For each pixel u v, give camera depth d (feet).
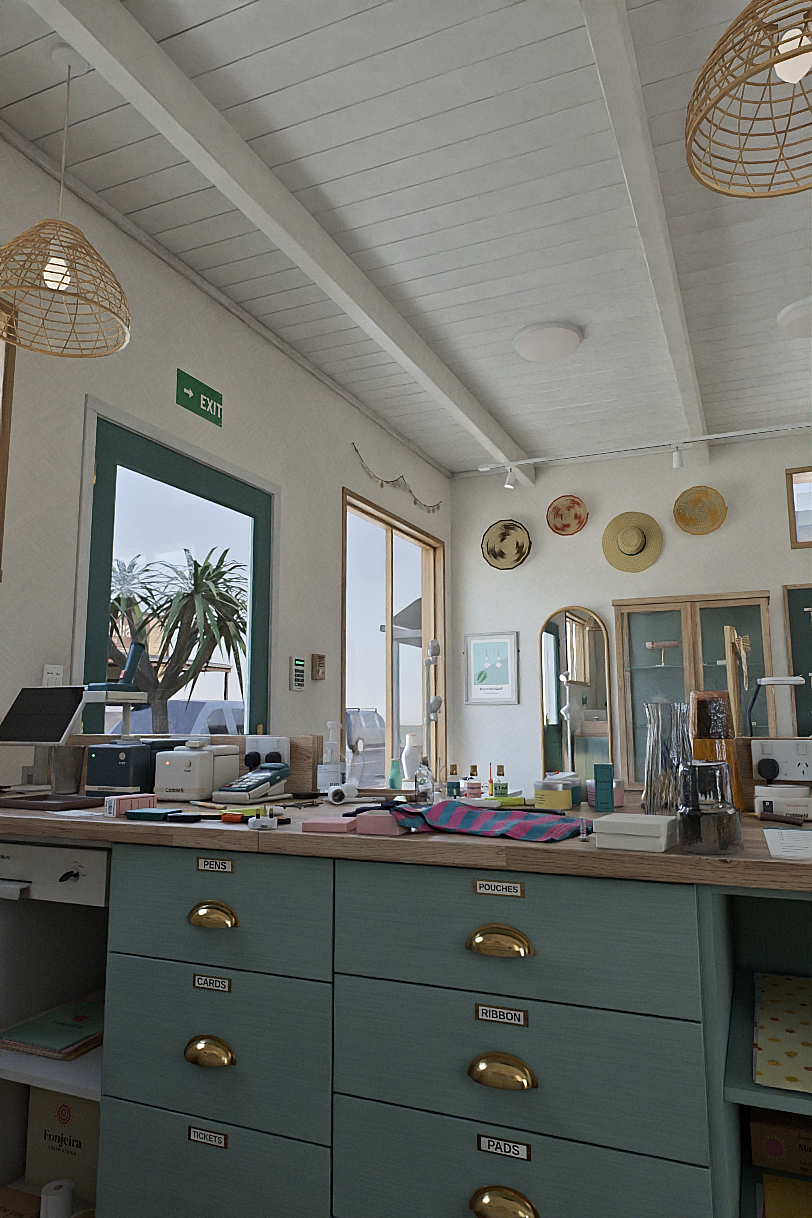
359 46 7.353
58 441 8.743
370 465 15.986
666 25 7.145
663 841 3.625
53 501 8.630
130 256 9.967
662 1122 3.478
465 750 19.176
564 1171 3.609
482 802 5.462
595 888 3.710
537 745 18.507
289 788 6.526
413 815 4.261
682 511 17.771
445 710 18.857
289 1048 4.217
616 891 3.672
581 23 7.120
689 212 9.792
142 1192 4.459
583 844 3.841
